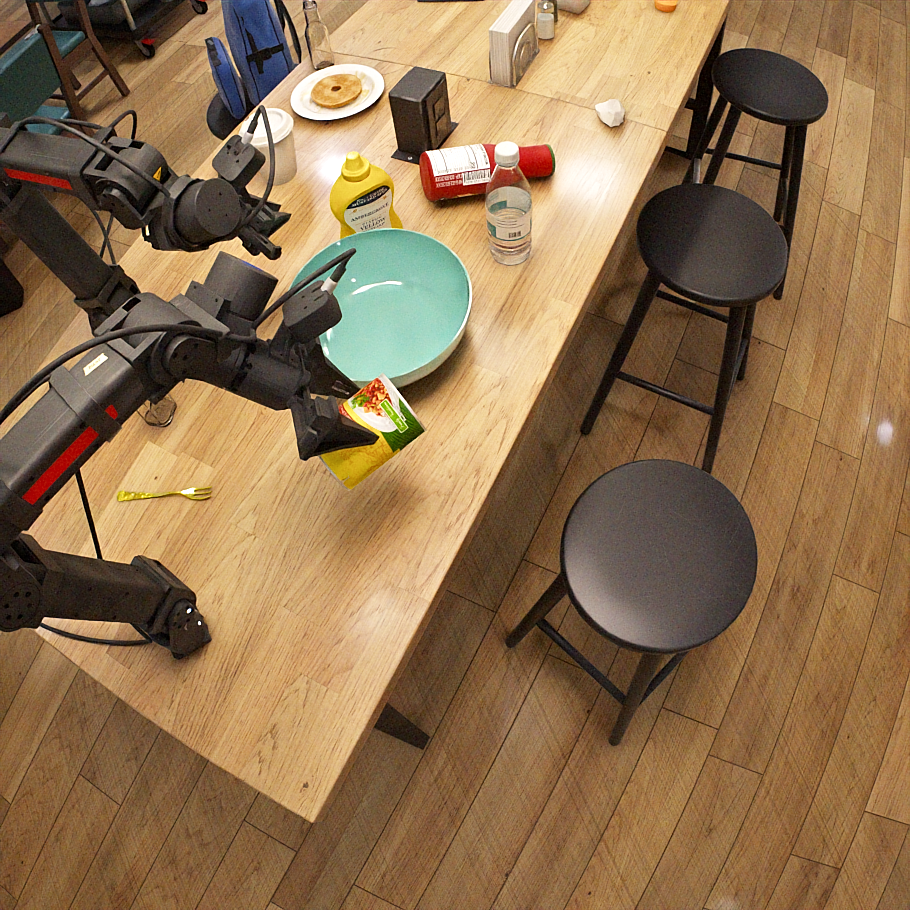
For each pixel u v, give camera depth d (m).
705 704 1.670
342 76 1.315
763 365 2.079
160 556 0.925
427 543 0.911
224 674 0.850
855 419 1.978
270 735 0.814
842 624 1.720
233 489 0.962
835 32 2.896
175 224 0.721
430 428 0.982
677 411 2.032
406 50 1.379
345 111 1.268
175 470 0.981
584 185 1.163
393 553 0.908
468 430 0.977
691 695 1.684
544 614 1.465
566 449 2.005
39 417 0.527
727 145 1.804
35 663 1.814
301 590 0.894
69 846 1.572
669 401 2.048
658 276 1.422
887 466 1.903
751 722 1.636
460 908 1.491
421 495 0.940
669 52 1.334
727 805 1.549
